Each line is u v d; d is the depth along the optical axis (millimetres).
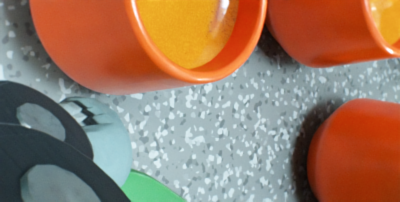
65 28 198
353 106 317
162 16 202
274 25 285
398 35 290
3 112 77
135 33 180
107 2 182
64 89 234
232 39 216
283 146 318
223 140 290
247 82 299
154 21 200
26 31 223
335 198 306
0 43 217
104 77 206
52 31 202
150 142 262
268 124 310
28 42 224
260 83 305
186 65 206
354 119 308
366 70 365
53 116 83
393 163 285
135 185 212
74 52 202
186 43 209
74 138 83
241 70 296
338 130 308
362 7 255
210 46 214
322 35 273
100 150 89
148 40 182
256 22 213
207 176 284
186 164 275
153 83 200
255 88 303
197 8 212
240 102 296
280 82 315
